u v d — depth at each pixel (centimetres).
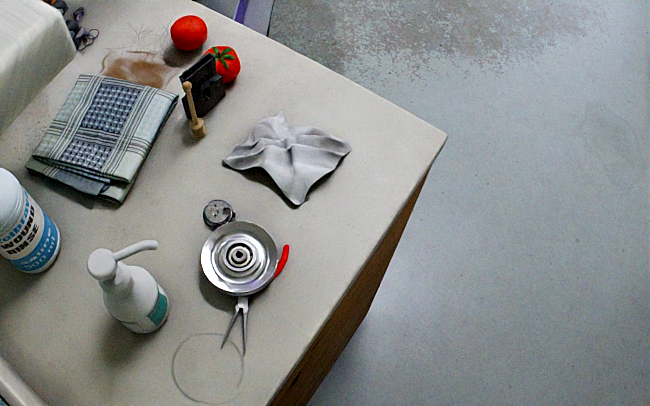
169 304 62.0
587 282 163.7
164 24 81.0
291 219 67.8
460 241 167.2
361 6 208.8
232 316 62.0
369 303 134.5
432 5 212.1
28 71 13.7
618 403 146.4
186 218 66.9
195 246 65.4
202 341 60.4
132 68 76.8
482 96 192.7
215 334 60.9
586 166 183.0
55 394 55.9
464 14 211.3
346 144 71.8
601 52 209.8
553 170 181.1
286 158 70.0
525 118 189.9
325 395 144.7
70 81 75.3
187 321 61.3
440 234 167.8
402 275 161.3
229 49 73.6
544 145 185.4
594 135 189.4
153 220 66.5
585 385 148.9
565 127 189.8
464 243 167.0
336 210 68.7
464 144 182.9
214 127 72.9
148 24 80.9
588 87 199.8
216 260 62.8
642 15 226.2
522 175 179.2
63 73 76.0
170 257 64.5
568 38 211.2
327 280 64.6
